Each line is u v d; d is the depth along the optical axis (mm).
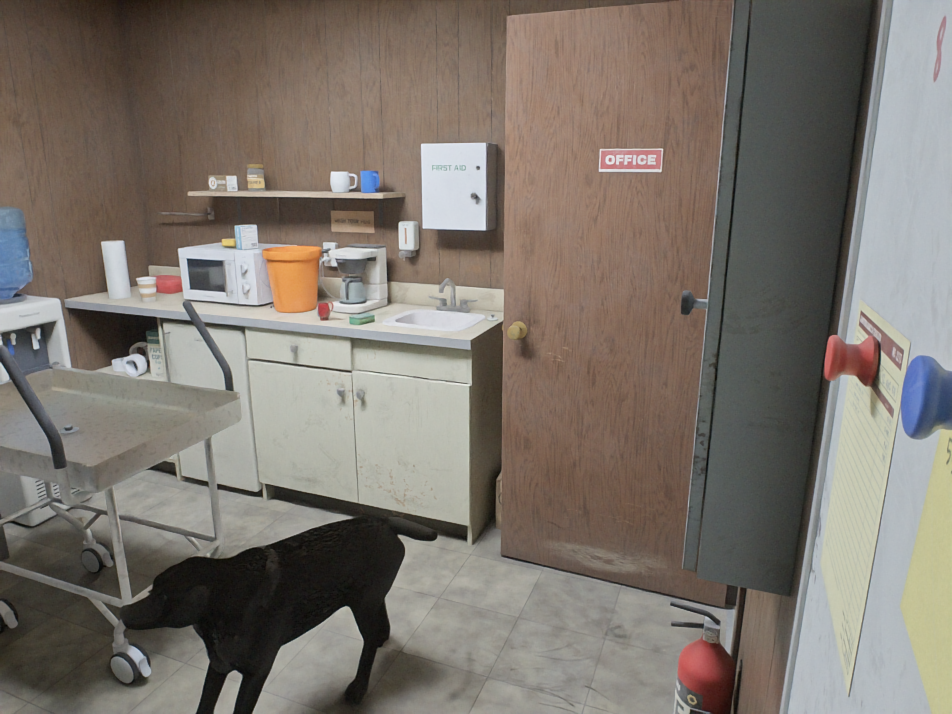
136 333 3682
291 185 3251
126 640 2000
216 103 3298
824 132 574
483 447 2765
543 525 2550
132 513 2990
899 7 385
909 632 251
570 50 2096
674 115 2019
